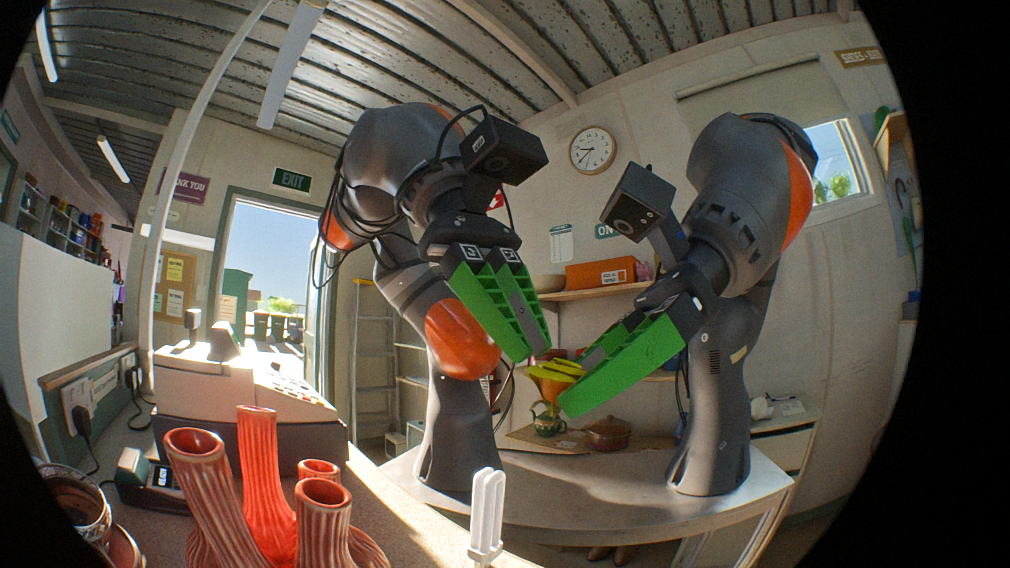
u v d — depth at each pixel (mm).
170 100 1441
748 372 707
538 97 1725
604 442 938
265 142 2120
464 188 284
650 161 1246
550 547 849
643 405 1052
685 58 1063
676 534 236
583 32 1183
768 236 143
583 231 1505
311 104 1849
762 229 145
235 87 1522
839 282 396
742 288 165
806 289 552
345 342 2323
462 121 2032
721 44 868
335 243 638
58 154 1109
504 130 231
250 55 1289
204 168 1738
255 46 1231
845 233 381
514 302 247
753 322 372
